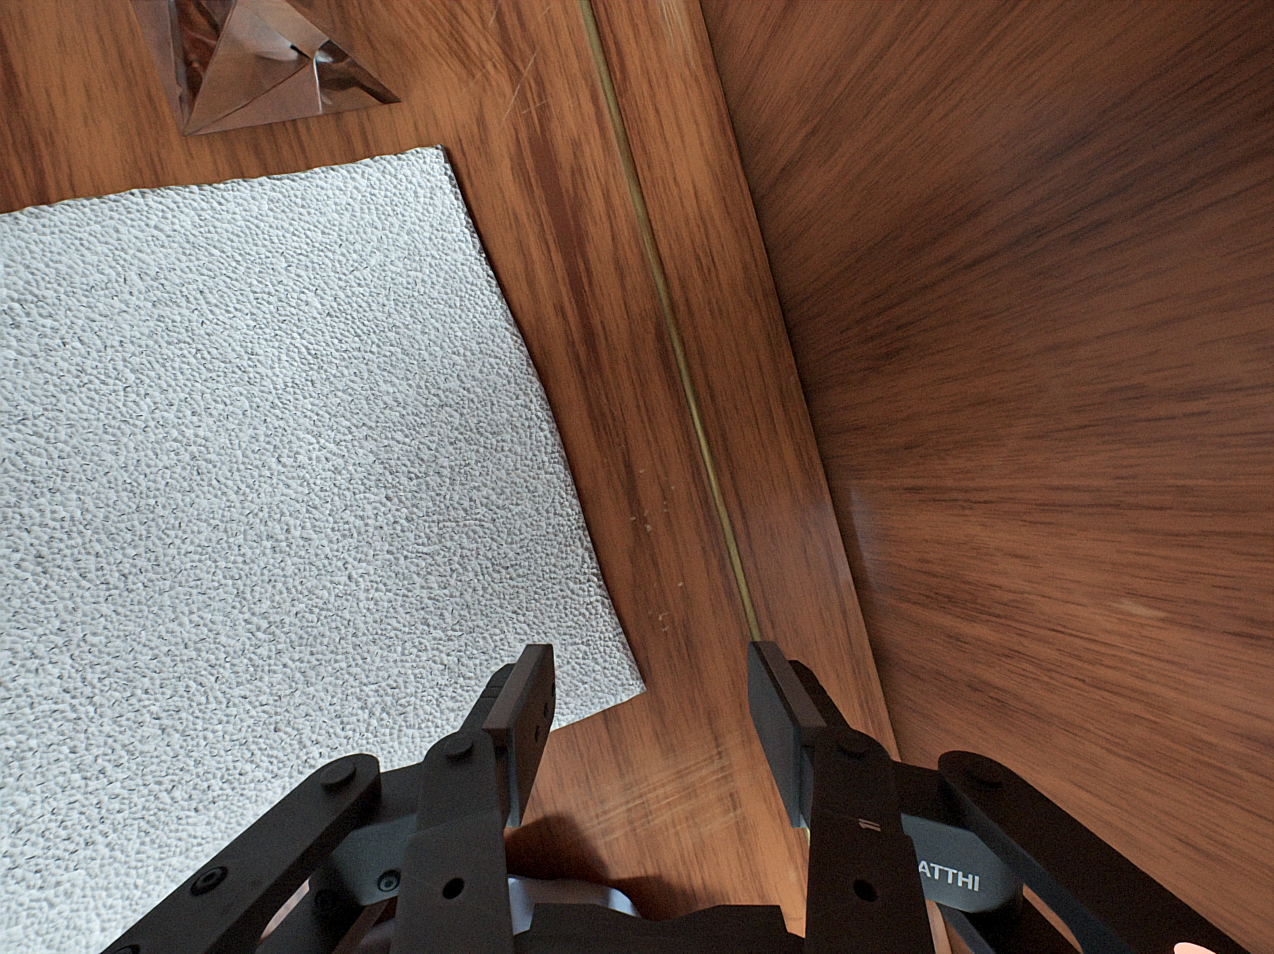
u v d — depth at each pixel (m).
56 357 0.178
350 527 0.198
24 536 0.173
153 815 0.178
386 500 0.201
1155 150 0.110
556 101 0.231
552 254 0.228
